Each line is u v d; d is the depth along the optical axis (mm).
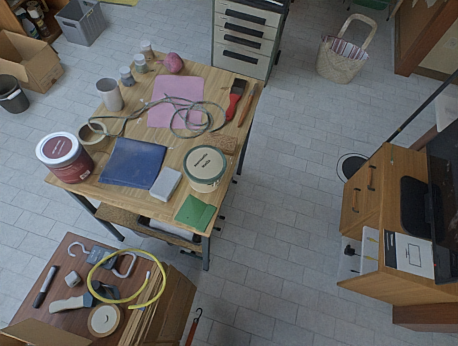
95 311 852
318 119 2032
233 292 1409
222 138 919
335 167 1836
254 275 1457
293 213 1649
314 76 2259
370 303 1437
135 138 925
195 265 1458
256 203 1661
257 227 1588
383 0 2727
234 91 1047
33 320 792
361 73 2326
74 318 881
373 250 1289
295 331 1346
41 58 1813
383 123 2067
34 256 1414
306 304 1409
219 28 1824
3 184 1589
